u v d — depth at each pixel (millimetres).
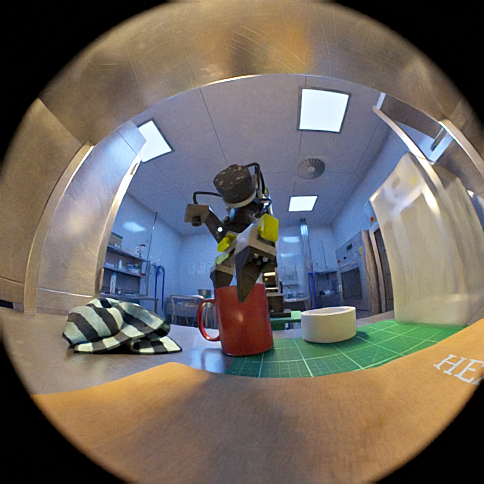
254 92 976
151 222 3000
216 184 222
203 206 229
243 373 122
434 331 82
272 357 162
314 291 2870
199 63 113
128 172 450
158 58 80
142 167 1752
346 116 1095
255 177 257
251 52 102
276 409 60
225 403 67
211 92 940
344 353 135
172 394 68
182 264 4122
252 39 77
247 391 81
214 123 1321
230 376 110
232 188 208
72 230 235
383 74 77
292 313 547
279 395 75
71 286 222
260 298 202
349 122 1161
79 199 248
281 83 861
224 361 156
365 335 173
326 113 1121
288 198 2841
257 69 135
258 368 133
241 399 72
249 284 187
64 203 197
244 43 85
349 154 1649
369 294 1288
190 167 1960
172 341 205
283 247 3870
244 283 185
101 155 292
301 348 182
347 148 1555
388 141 1163
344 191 2500
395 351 93
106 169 330
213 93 954
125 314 197
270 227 181
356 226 2580
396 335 129
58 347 56
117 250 1834
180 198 2669
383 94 254
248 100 1068
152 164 1750
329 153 1706
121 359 105
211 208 3091
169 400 61
